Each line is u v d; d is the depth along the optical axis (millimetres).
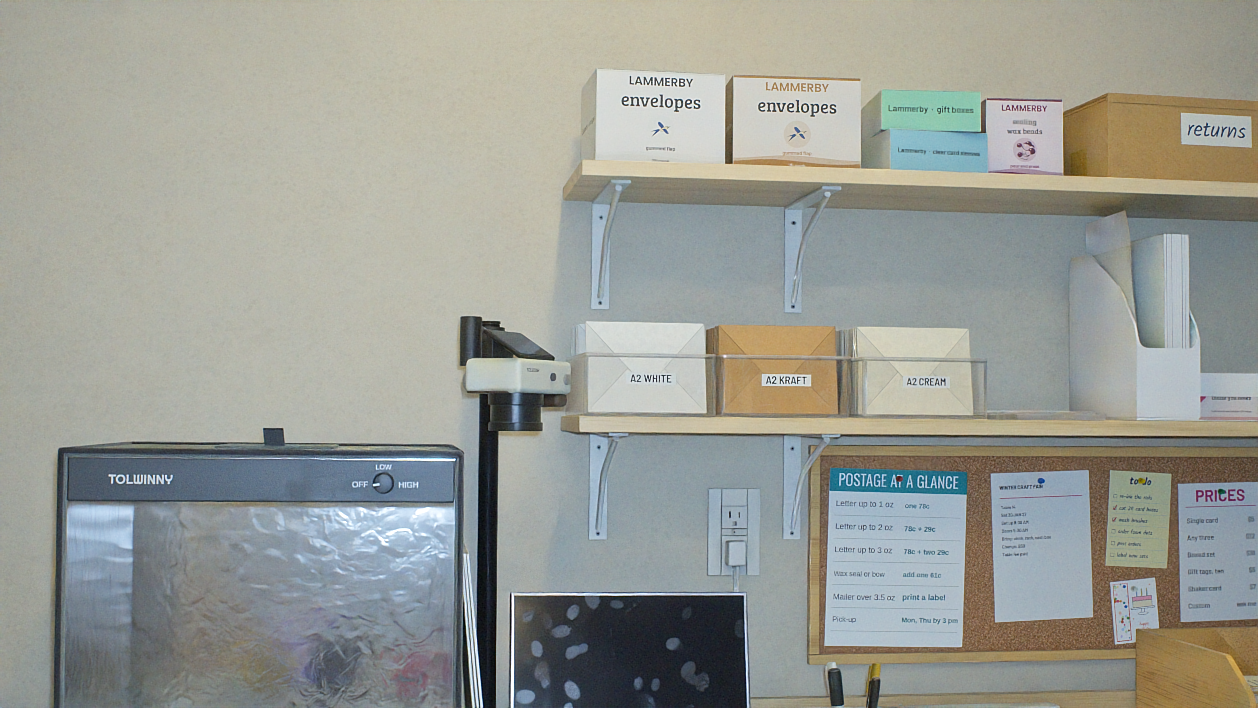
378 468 1609
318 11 2049
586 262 2085
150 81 2015
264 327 2023
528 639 1976
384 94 2056
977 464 2138
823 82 1959
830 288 2130
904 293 2144
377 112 2054
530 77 2084
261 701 1961
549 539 2063
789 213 2121
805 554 2110
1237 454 2187
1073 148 2073
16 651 1964
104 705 1768
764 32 2131
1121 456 2164
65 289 1990
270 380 2022
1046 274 2173
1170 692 1985
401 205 2054
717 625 2002
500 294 2067
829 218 2133
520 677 1962
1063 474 2154
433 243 2058
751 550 2094
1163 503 2173
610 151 1918
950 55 2167
